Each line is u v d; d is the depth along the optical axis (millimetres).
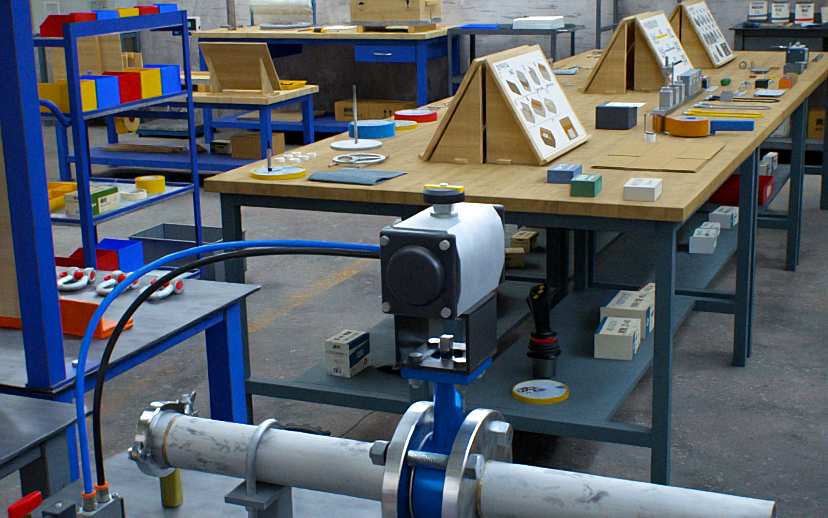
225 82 7382
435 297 1199
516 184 3250
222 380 2353
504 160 3529
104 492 1313
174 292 2318
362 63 9332
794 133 5245
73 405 1774
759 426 3724
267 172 3442
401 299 1209
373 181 3289
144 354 2096
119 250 4973
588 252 4456
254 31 8938
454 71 8969
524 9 8745
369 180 3296
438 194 1238
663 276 3017
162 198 4759
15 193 1772
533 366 3522
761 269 5428
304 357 4445
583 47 8644
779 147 7653
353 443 1369
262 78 7156
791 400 3921
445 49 8864
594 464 3489
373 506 1572
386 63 9256
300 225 6493
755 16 7979
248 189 3386
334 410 3939
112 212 4484
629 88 5159
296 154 3747
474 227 1247
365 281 5405
